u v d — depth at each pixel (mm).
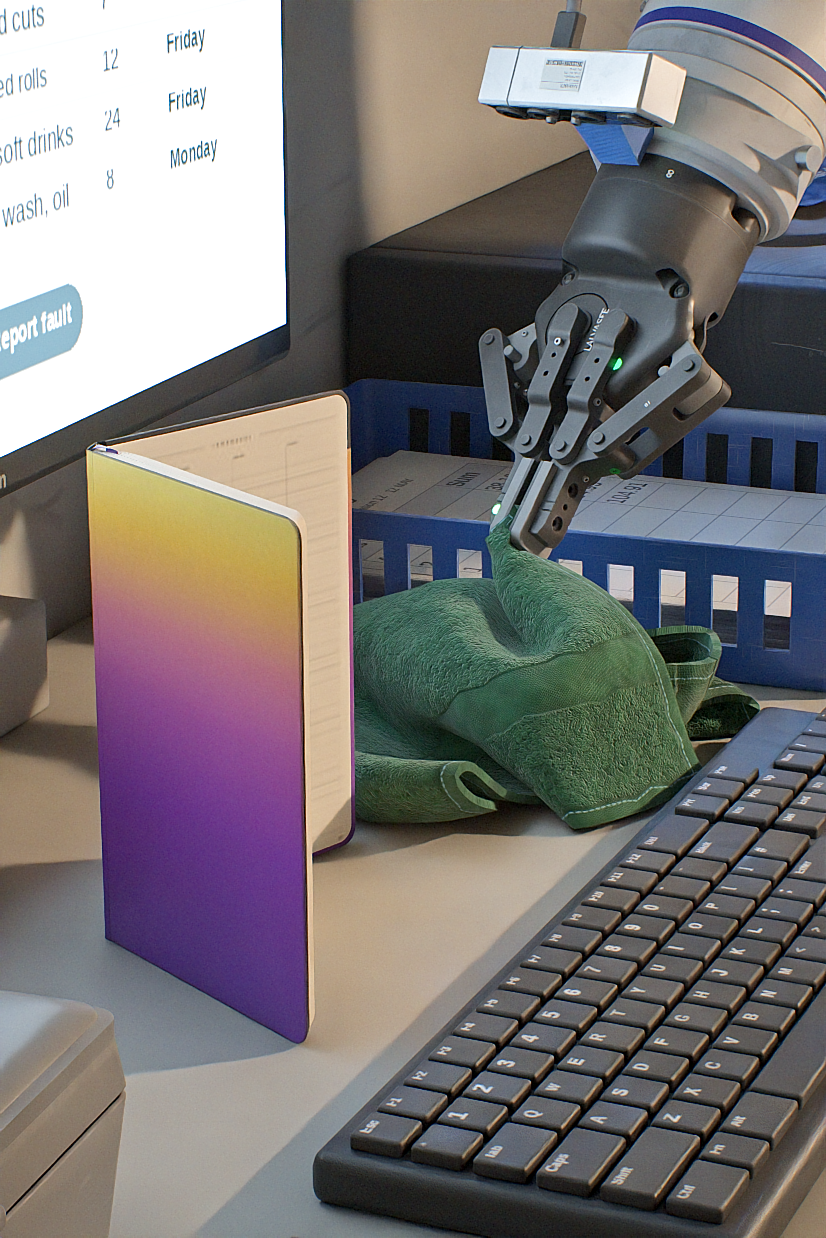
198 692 984
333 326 1686
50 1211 790
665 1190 843
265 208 1249
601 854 1137
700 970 987
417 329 1675
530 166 1965
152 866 1028
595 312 1267
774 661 1317
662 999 960
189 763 997
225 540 954
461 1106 888
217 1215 871
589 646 1181
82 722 1285
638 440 1243
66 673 1348
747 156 1244
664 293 1247
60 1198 795
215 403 1552
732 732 1260
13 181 1049
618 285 1265
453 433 1685
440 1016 1000
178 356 1187
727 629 1346
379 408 1627
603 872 1076
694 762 1202
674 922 1025
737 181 1250
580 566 1407
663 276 1249
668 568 1321
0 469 1065
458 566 1361
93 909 1089
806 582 1300
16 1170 766
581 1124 878
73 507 1417
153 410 1174
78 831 1163
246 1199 880
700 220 1245
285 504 1082
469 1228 855
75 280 1100
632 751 1181
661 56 1194
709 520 1483
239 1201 879
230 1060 969
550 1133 872
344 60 1660
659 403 1218
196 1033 988
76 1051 800
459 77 1827
